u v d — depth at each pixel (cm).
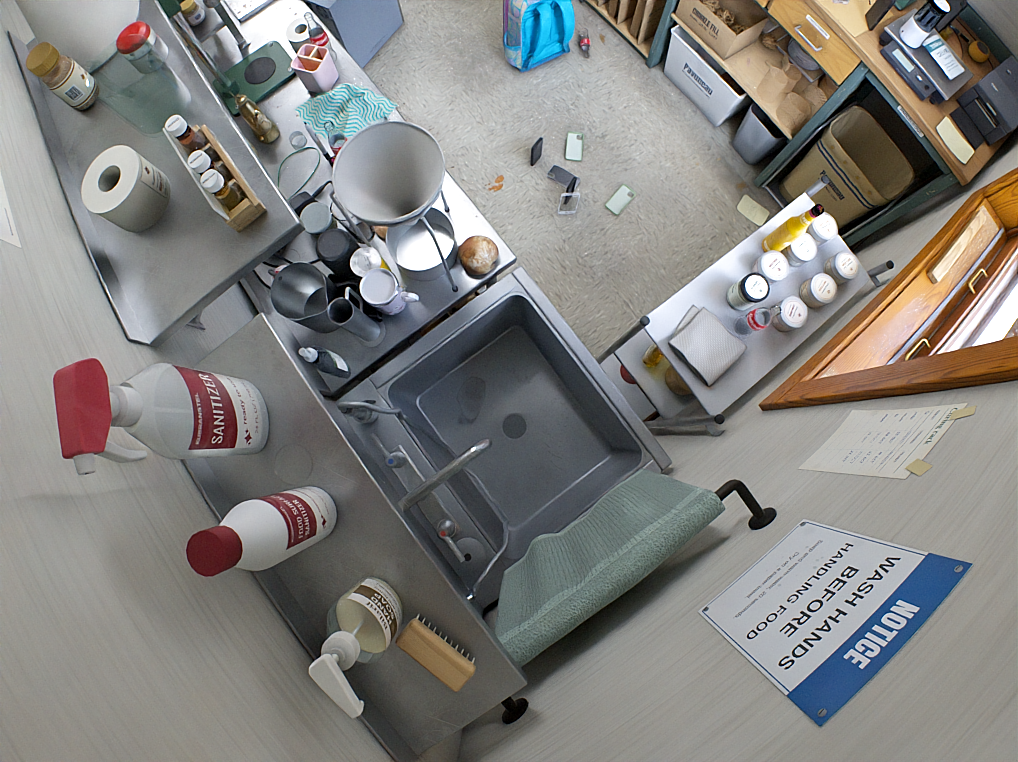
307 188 118.4
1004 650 20.2
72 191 55.7
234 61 123.5
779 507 59.6
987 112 109.8
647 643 53.0
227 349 52.8
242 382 49.5
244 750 30.3
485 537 105.9
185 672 30.9
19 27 63.4
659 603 59.7
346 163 80.2
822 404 78.7
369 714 46.3
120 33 54.0
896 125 179.2
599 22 218.5
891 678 25.8
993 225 97.0
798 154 201.7
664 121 211.9
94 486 34.4
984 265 95.8
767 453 78.5
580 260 204.5
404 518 51.5
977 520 30.9
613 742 40.6
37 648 21.4
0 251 36.9
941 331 91.6
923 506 38.1
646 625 56.9
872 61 118.9
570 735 45.8
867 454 53.7
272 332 53.0
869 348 93.7
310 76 113.5
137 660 27.8
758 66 176.5
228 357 52.7
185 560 39.2
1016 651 19.5
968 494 34.2
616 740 40.6
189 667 31.6
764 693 33.8
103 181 51.6
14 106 50.8
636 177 208.7
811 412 79.5
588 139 210.9
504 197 207.9
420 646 45.9
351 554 50.3
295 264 99.8
